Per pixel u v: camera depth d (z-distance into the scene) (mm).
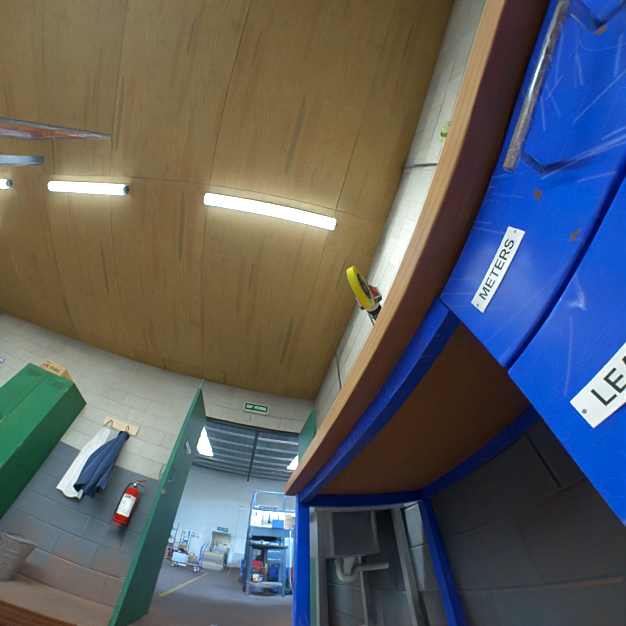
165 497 1391
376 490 725
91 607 671
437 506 705
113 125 1475
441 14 1014
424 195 1423
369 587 776
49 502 1140
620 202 74
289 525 10693
